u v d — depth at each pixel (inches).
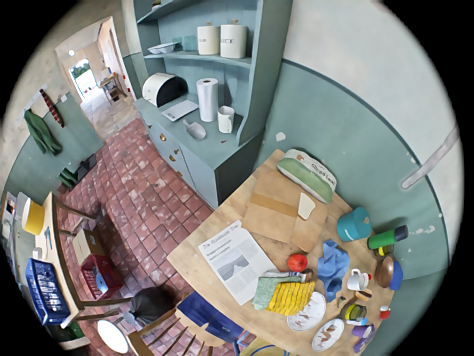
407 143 7.99
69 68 67.96
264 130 29.39
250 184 25.03
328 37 8.37
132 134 75.16
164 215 50.76
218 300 15.30
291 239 19.35
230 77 24.76
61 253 14.90
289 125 24.59
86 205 48.91
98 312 23.31
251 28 13.52
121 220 47.86
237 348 18.74
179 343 25.07
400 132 8.45
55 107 25.77
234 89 26.62
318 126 20.08
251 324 13.21
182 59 28.57
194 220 50.57
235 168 31.79
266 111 24.76
